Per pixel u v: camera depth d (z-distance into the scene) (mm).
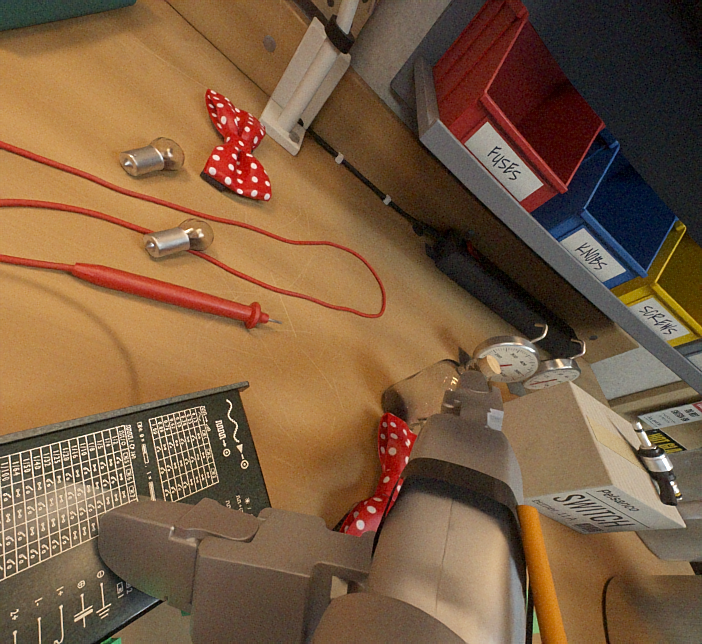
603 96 471
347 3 351
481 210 561
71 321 209
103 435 164
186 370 233
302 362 295
